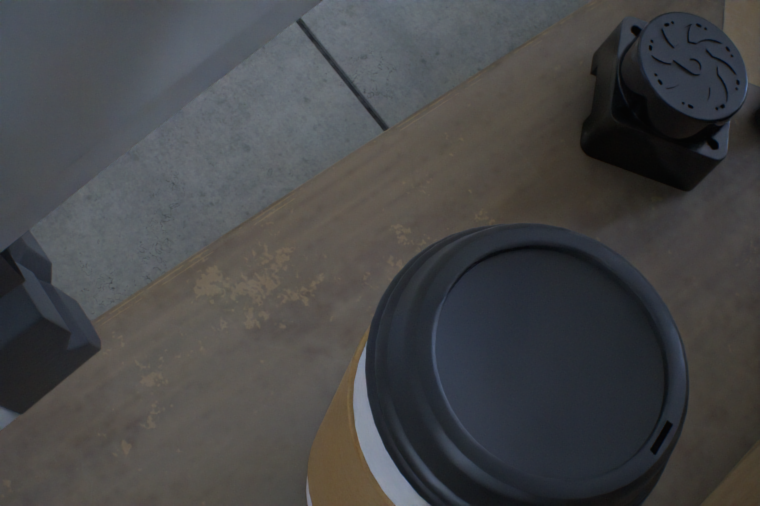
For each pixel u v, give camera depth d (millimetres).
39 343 124
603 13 470
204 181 1373
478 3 1544
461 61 1510
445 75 1497
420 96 1479
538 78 453
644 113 429
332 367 397
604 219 440
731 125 469
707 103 426
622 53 439
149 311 387
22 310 120
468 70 1508
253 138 1406
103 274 1309
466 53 1515
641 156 441
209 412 382
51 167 81
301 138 1421
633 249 439
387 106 1463
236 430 382
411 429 286
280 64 1445
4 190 80
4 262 83
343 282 407
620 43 441
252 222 406
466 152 435
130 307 386
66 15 71
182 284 393
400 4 1515
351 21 1489
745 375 435
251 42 86
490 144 438
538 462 285
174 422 378
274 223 408
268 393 389
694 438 421
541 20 1561
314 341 398
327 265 408
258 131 1410
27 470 361
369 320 405
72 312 133
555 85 454
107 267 1313
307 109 1435
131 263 1321
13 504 357
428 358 286
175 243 1341
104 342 380
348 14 1491
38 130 78
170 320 388
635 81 427
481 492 282
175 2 76
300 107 1433
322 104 1442
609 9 472
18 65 72
